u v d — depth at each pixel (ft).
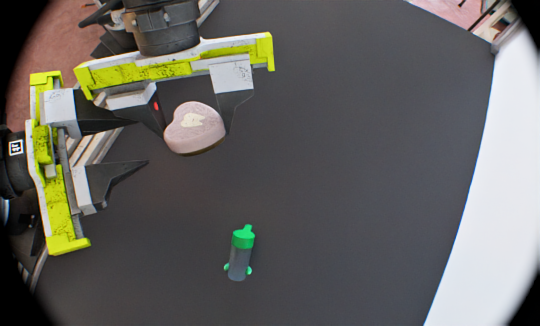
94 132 0.809
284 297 1.433
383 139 1.705
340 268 1.478
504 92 1.632
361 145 1.692
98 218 1.547
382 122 1.739
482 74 1.870
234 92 0.778
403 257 1.494
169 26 0.604
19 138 0.578
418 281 1.453
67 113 0.693
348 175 1.635
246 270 1.344
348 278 1.462
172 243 1.512
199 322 1.388
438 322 1.276
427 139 1.707
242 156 1.667
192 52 0.646
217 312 1.406
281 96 1.791
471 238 1.375
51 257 1.467
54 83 0.742
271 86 1.813
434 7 5.785
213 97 1.787
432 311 1.376
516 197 1.161
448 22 2.017
